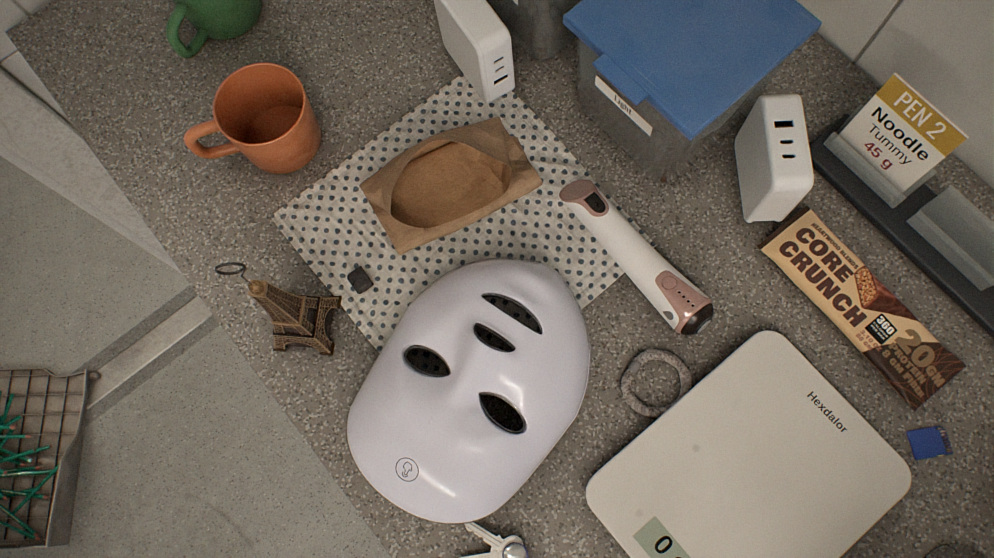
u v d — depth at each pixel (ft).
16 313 5.355
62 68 2.433
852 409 1.986
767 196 1.992
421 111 2.340
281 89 2.268
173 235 2.256
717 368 2.029
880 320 2.049
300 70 2.400
